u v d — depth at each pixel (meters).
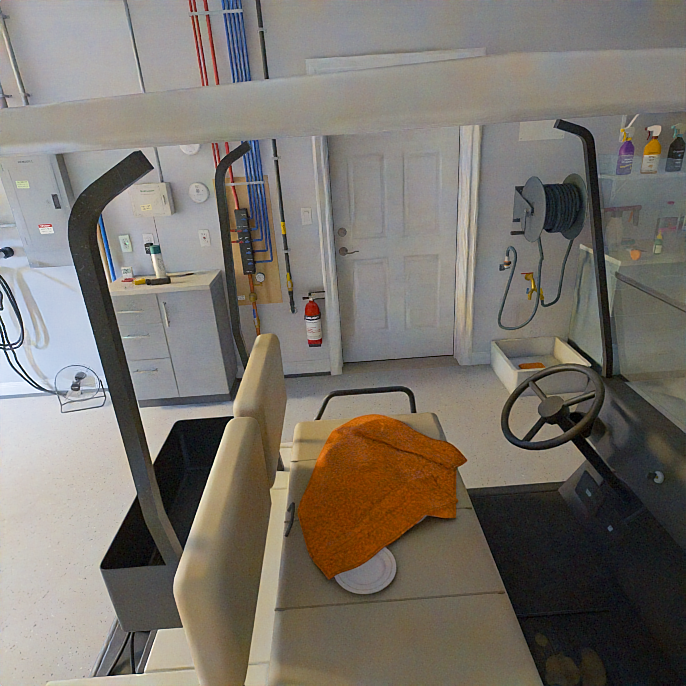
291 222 3.297
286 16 2.824
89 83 2.921
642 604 1.533
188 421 1.588
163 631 1.252
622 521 1.560
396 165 3.324
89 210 0.597
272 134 0.520
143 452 0.764
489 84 0.452
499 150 3.165
